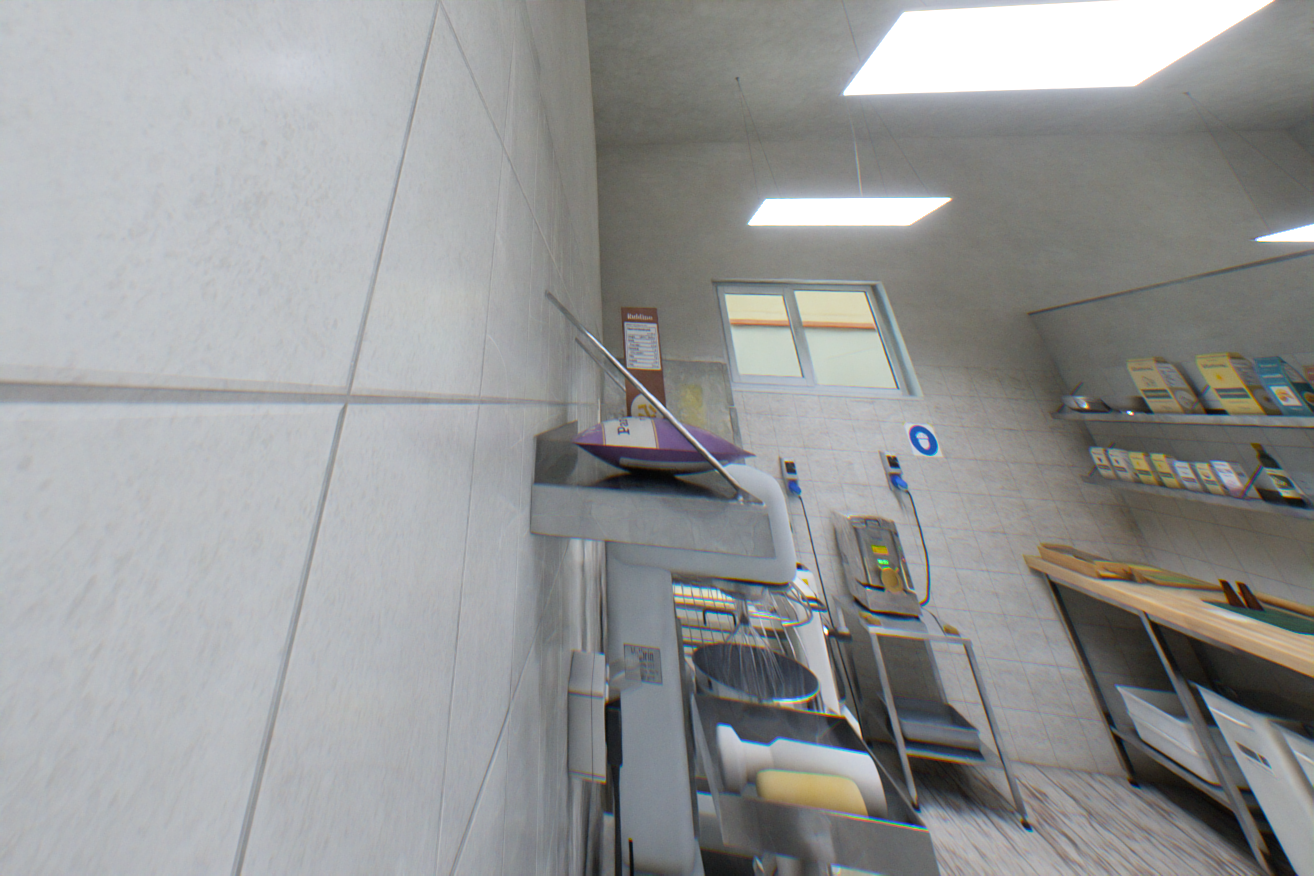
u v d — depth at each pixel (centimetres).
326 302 15.6
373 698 17.3
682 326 426.1
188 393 10.4
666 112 477.8
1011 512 330.2
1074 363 356.9
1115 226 422.1
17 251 7.5
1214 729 236.2
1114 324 327.1
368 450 17.8
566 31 137.4
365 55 18.9
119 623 8.8
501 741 34.0
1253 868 213.4
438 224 26.2
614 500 48.3
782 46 383.2
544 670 52.8
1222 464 261.4
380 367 19.0
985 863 207.9
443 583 24.5
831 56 390.6
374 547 17.9
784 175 492.9
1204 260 398.1
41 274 7.8
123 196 9.2
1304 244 394.5
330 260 15.9
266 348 12.8
